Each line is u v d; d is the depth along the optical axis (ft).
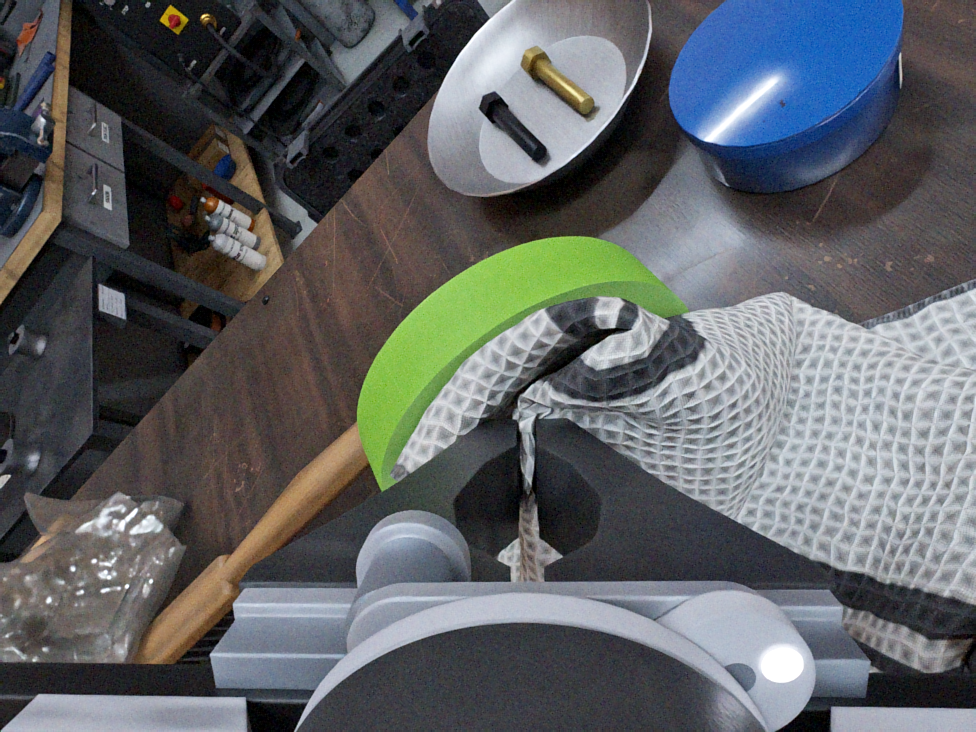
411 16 7.794
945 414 0.559
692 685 0.173
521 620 0.184
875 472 0.612
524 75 1.165
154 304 7.686
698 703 0.166
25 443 3.801
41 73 5.514
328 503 1.003
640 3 0.948
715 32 0.817
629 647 0.177
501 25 1.158
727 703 0.177
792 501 0.664
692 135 0.788
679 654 0.185
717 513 0.347
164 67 8.210
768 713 0.205
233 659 0.258
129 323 7.095
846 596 0.590
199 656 1.207
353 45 8.560
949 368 0.590
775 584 0.278
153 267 4.852
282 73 7.426
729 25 0.807
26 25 7.181
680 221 0.900
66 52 5.996
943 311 0.651
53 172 4.527
